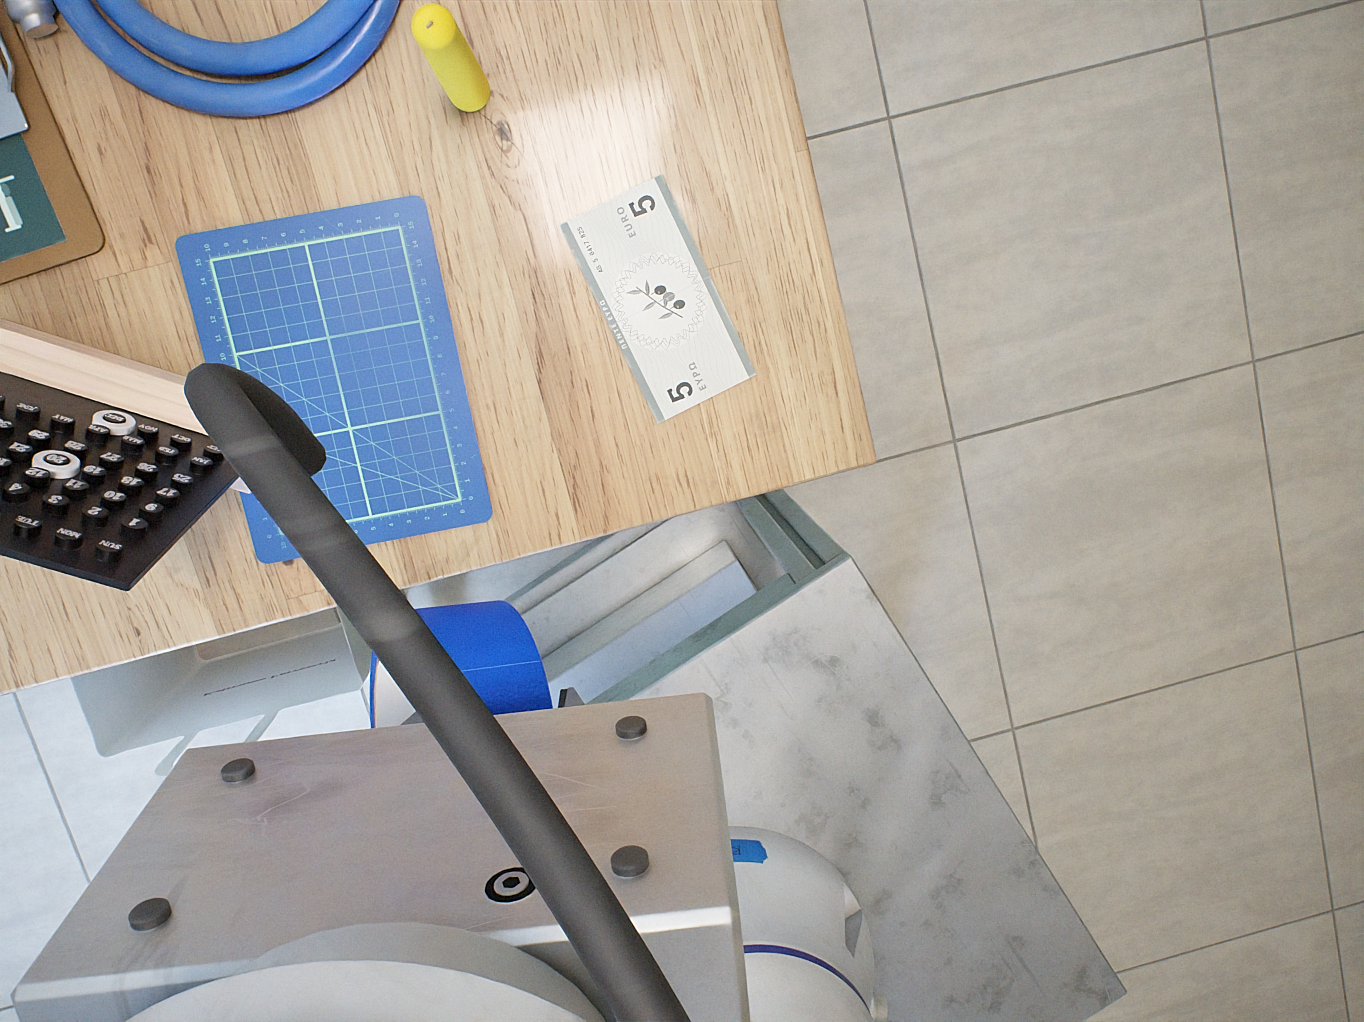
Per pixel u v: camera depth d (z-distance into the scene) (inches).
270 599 24.98
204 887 7.21
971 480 56.70
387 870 7.19
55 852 55.94
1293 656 60.17
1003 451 56.58
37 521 18.31
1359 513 58.99
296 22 22.85
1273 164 55.14
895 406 55.65
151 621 24.83
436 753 8.50
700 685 29.58
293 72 22.58
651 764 8.07
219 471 22.06
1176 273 55.70
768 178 24.28
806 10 51.81
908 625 57.85
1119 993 32.48
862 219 53.81
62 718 54.74
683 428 25.12
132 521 19.21
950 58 52.80
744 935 26.70
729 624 30.35
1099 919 62.06
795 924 27.52
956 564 57.47
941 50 52.69
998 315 55.28
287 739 8.93
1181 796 61.11
